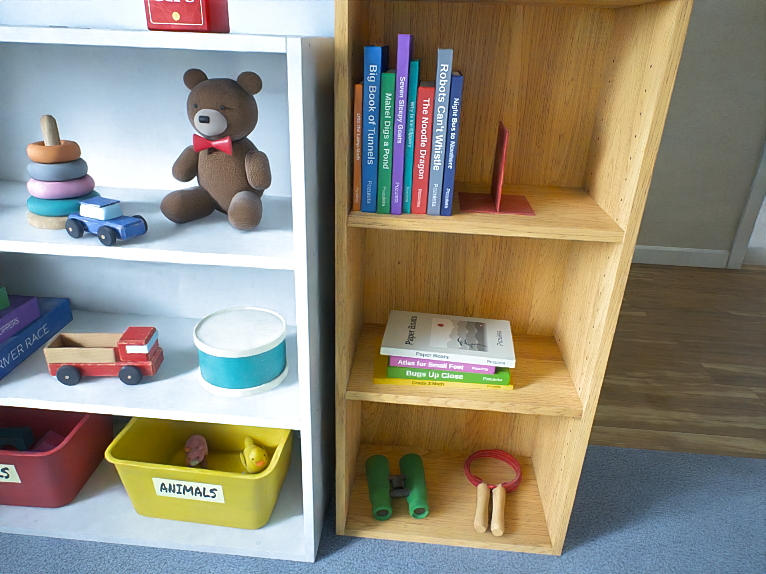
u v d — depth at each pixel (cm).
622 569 108.3
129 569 104.6
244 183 93.0
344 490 108.1
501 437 132.3
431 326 106.7
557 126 101.8
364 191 85.1
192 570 104.9
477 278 115.7
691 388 166.5
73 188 88.6
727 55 222.3
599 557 110.7
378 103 79.5
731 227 250.9
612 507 122.7
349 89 78.6
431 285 117.3
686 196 246.8
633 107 82.2
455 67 99.0
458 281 116.4
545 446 121.0
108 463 127.1
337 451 104.2
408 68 77.5
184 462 127.9
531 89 99.5
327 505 120.1
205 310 124.4
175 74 103.6
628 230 81.9
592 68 97.3
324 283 97.2
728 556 111.9
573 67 97.4
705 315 212.0
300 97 71.1
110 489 120.0
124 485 109.6
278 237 89.2
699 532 117.2
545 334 119.9
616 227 83.9
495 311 118.6
